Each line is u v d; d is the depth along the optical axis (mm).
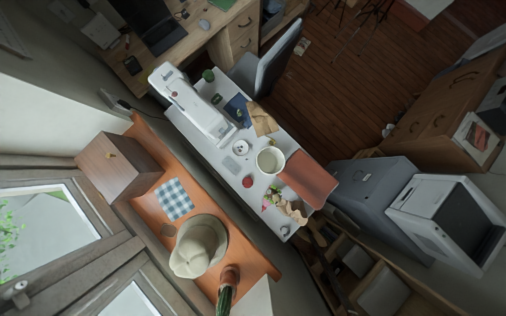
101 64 850
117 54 796
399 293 608
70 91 400
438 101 1019
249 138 706
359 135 1452
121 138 507
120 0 641
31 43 407
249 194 670
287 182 622
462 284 528
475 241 498
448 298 530
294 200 651
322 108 1501
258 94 907
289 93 1533
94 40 734
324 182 633
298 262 958
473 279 514
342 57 1579
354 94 1515
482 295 467
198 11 831
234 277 477
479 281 497
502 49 832
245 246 523
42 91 319
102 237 413
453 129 760
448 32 1605
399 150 1087
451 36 1597
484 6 1655
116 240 424
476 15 1636
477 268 456
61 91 367
